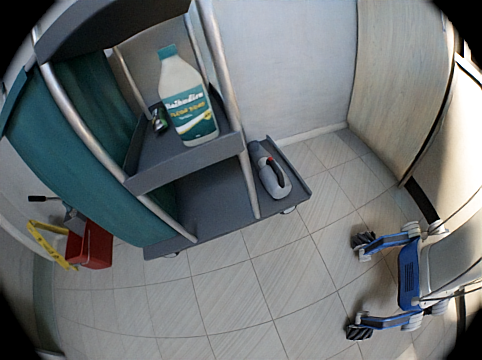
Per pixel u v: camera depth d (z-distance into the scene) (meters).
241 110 0.805
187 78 0.262
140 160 0.421
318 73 0.718
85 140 0.196
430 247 0.231
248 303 0.590
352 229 0.683
